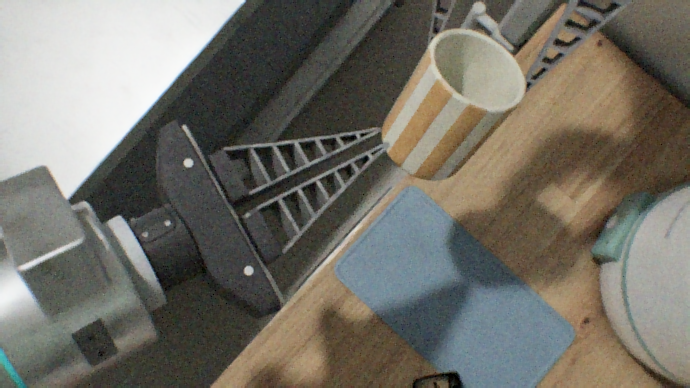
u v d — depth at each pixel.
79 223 0.315
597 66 0.790
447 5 1.757
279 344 0.726
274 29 1.464
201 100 1.433
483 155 0.767
